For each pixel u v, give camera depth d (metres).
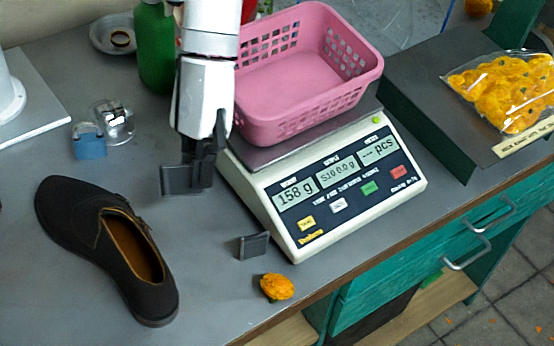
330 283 1.036
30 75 1.219
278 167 1.049
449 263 1.331
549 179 1.399
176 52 1.268
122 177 1.119
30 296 0.980
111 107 1.124
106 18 1.312
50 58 1.268
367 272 1.136
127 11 1.366
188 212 1.089
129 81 1.251
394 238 1.094
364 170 1.089
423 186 1.118
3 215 1.057
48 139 1.153
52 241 1.037
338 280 1.042
